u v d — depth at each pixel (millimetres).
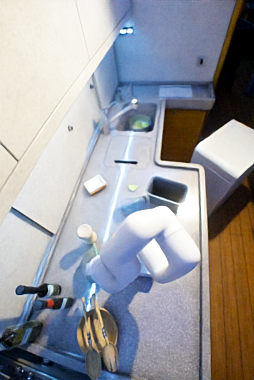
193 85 1613
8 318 655
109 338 658
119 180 1096
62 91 532
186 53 1417
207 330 620
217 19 1186
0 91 326
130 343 650
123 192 1044
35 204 736
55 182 870
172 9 1193
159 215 394
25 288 562
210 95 1475
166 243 387
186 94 1537
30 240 754
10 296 659
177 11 1197
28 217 707
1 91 328
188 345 624
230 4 1104
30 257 763
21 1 339
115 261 407
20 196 645
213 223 1772
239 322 1300
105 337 619
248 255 1559
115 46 1481
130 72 1656
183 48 1391
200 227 859
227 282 1465
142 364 610
